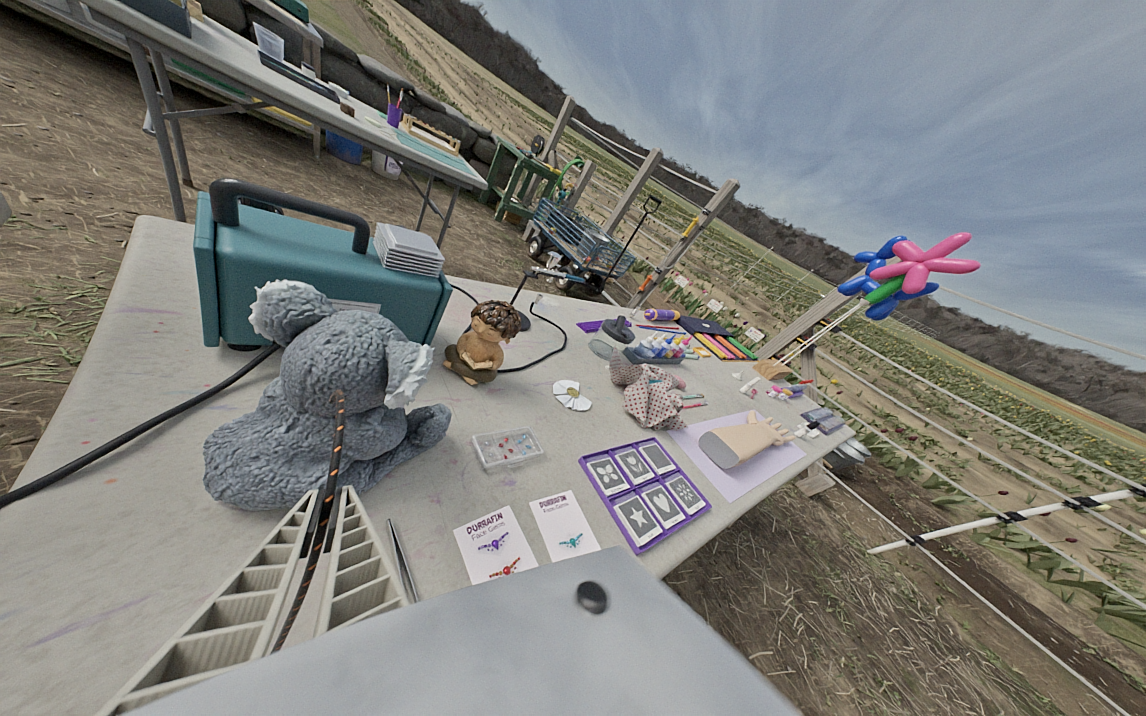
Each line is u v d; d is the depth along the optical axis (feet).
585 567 0.234
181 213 4.951
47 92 6.279
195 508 0.951
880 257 4.156
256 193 1.132
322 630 0.260
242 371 1.229
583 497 1.522
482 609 0.190
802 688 4.017
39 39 7.472
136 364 1.168
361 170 10.388
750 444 2.363
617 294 13.051
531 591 0.206
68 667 0.751
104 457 0.970
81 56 7.713
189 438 1.061
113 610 0.804
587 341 2.844
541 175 12.588
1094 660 6.977
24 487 0.882
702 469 2.131
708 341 4.482
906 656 5.172
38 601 0.790
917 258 3.683
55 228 4.288
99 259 4.187
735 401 3.337
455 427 1.495
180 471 0.997
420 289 1.444
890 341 58.258
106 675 0.754
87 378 1.097
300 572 0.932
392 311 1.462
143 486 0.951
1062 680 6.117
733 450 2.161
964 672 5.499
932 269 3.617
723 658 0.185
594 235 9.665
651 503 1.657
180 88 8.752
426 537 1.110
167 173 4.654
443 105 12.263
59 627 0.776
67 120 5.934
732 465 2.159
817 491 7.231
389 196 9.824
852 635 4.957
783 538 5.843
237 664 0.239
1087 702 6.012
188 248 1.648
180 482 0.979
